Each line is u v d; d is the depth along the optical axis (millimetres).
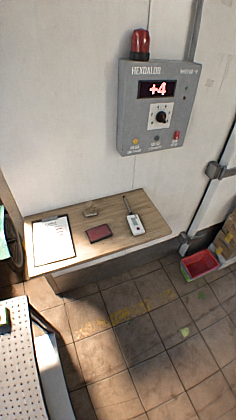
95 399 1080
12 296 1521
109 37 536
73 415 857
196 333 1390
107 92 655
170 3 510
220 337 1364
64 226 855
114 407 1050
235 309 1513
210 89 793
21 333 707
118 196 1008
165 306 1533
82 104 653
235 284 1670
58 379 985
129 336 1372
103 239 824
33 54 496
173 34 587
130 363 1246
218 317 1471
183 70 623
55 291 1518
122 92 625
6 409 511
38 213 905
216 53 683
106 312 1486
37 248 772
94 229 841
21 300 798
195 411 1019
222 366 1219
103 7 470
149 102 665
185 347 1321
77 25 484
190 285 1662
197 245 1783
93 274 1551
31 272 705
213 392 1099
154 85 624
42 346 1104
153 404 1065
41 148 704
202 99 815
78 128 707
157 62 578
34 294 1549
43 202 878
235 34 644
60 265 732
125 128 702
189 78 651
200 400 1069
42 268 719
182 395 1100
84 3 448
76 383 1142
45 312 1457
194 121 885
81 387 1127
